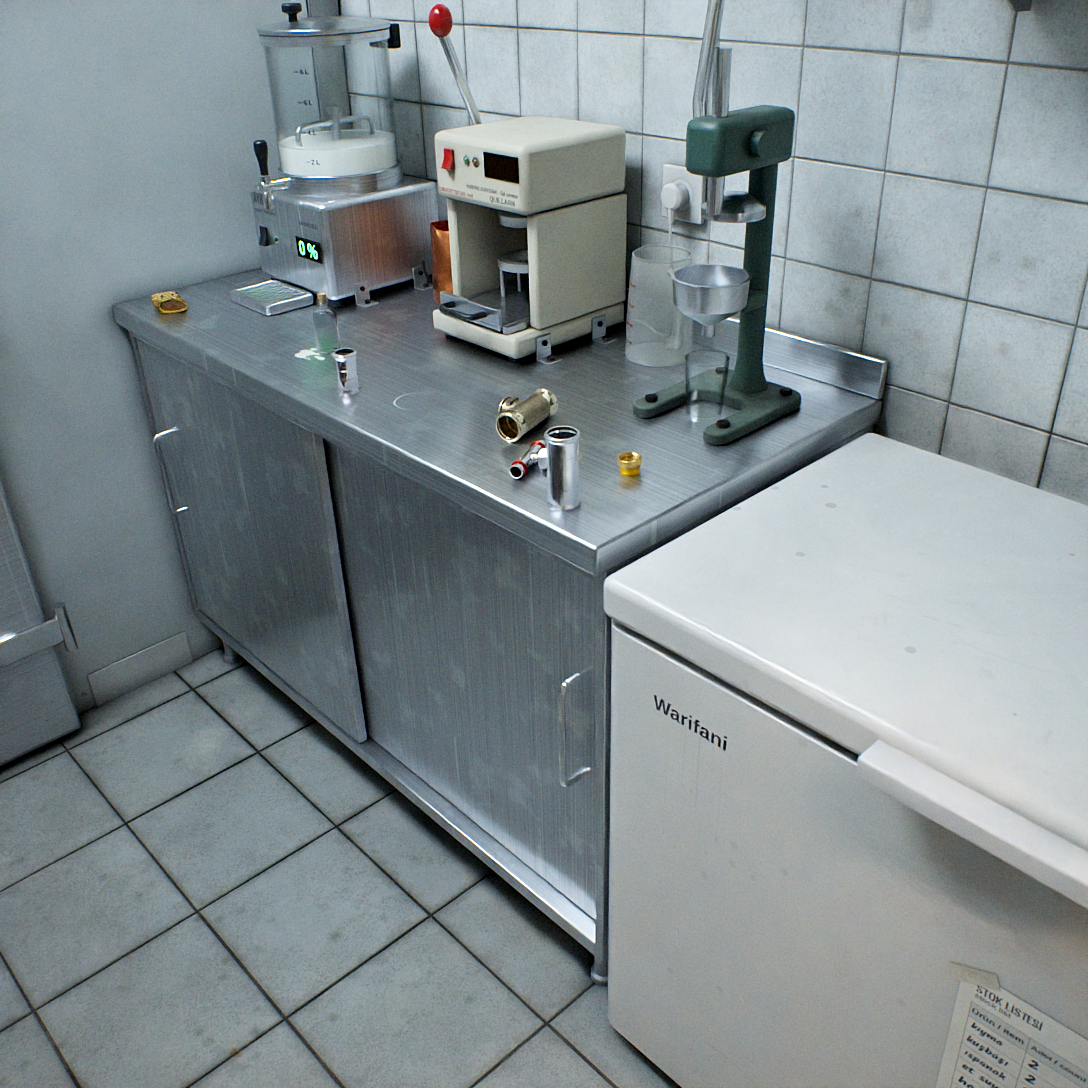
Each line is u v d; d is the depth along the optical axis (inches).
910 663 40.91
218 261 86.02
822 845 42.93
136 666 94.57
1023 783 35.08
